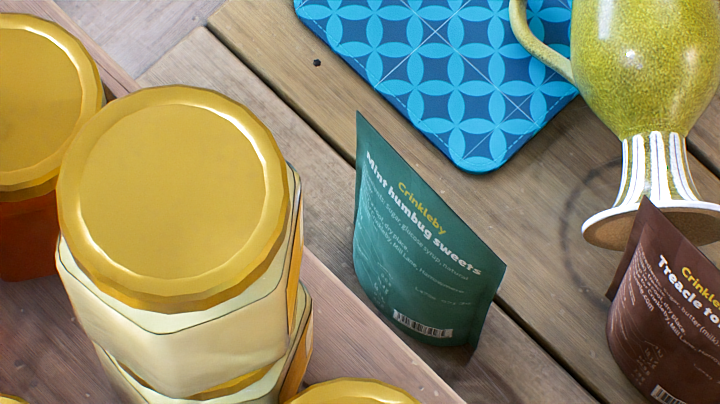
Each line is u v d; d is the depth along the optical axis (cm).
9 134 67.6
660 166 101.1
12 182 67.0
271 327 60.6
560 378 103.4
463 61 108.6
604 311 104.6
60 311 75.7
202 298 55.7
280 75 108.7
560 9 109.7
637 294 96.5
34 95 68.1
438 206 91.5
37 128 67.7
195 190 56.6
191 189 56.6
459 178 106.9
